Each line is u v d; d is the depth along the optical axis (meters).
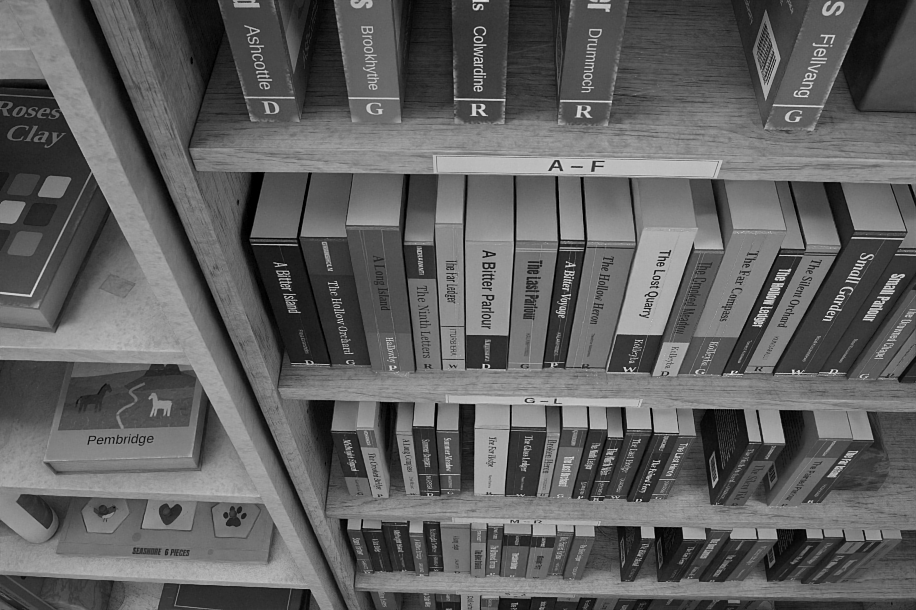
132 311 0.684
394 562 1.196
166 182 0.527
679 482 0.998
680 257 0.612
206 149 0.508
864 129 0.510
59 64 0.427
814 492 0.952
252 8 0.453
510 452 0.891
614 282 0.644
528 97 0.529
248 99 0.505
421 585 1.221
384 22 0.458
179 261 0.585
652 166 0.506
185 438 0.901
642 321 0.681
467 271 0.636
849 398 0.732
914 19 0.459
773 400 0.734
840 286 0.635
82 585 1.441
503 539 1.097
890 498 0.981
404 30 0.520
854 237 0.588
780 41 0.482
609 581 1.220
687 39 0.560
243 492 0.902
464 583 1.222
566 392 0.739
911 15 0.457
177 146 0.501
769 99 0.500
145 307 0.686
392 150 0.504
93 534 1.186
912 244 0.602
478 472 0.938
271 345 0.724
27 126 0.760
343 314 0.690
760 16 0.518
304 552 1.030
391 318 0.683
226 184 0.589
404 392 0.743
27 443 0.937
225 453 0.928
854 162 0.498
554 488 0.967
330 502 0.990
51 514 1.181
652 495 0.975
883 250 0.598
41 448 0.933
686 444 0.865
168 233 0.563
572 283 0.648
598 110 0.504
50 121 0.764
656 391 0.739
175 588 1.439
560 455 0.895
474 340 0.713
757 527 0.981
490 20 0.454
